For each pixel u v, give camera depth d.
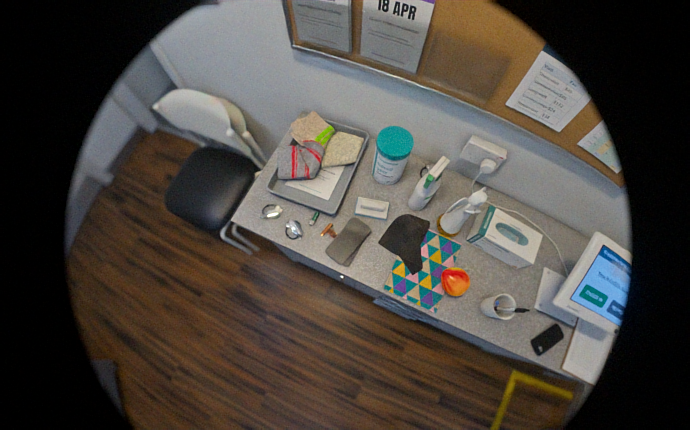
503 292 0.744
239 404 1.449
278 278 1.655
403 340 1.553
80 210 1.714
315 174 0.814
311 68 0.710
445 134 0.725
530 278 0.754
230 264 1.679
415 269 0.758
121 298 1.612
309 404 1.454
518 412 1.421
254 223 0.803
